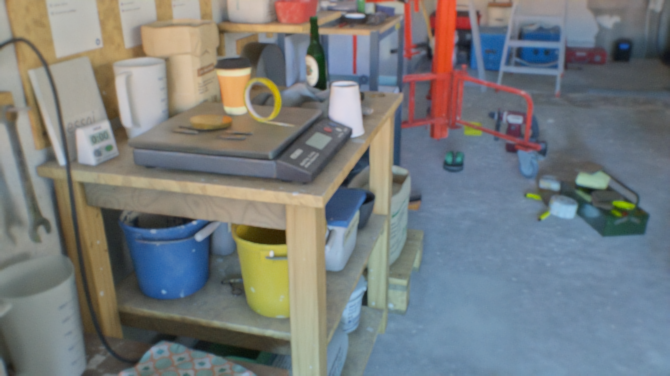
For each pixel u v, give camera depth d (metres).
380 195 1.792
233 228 1.328
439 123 3.688
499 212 2.866
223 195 1.081
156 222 1.482
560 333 1.974
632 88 5.278
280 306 1.295
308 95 1.570
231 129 1.189
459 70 3.569
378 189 1.787
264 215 1.115
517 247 2.535
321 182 1.087
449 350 1.895
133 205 1.193
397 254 2.137
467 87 5.367
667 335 1.959
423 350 1.896
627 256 2.455
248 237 1.380
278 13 1.829
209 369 1.135
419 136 4.010
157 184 1.113
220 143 1.105
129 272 1.532
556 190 3.042
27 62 1.121
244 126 1.208
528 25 6.273
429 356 1.869
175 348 1.186
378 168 1.761
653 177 3.277
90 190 1.209
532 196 3.012
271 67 2.236
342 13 2.518
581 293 2.198
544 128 4.160
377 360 1.853
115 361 1.163
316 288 1.125
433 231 2.683
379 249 1.861
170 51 1.384
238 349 1.548
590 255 2.465
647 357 1.856
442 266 2.391
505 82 5.548
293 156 1.096
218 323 1.302
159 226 1.488
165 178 1.112
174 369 1.113
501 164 3.489
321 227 1.112
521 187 3.158
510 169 3.411
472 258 2.449
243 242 1.243
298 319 1.164
